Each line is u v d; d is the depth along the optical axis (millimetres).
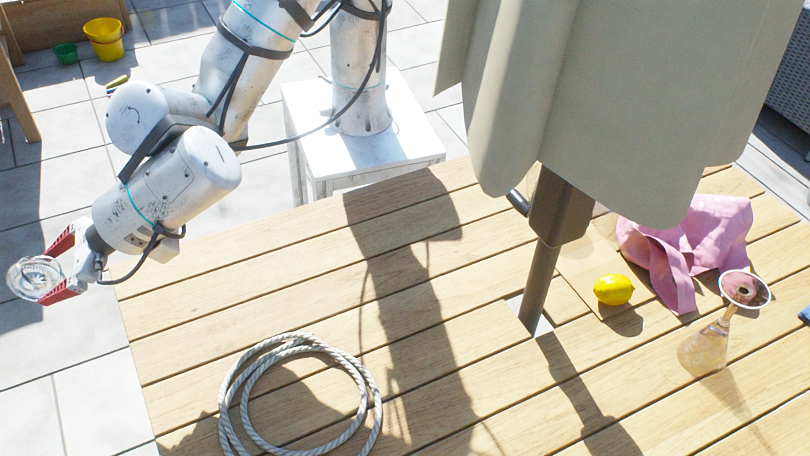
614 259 1247
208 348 1086
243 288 1174
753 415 1037
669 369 1090
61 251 1024
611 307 1169
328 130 1576
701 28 593
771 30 676
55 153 2517
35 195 2360
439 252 1249
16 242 2205
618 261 1244
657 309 1174
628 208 732
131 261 1207
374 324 1131
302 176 1881
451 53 817
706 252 1212
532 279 1083
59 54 2931
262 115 2725
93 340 1953
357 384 1050
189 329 1110
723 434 1014
